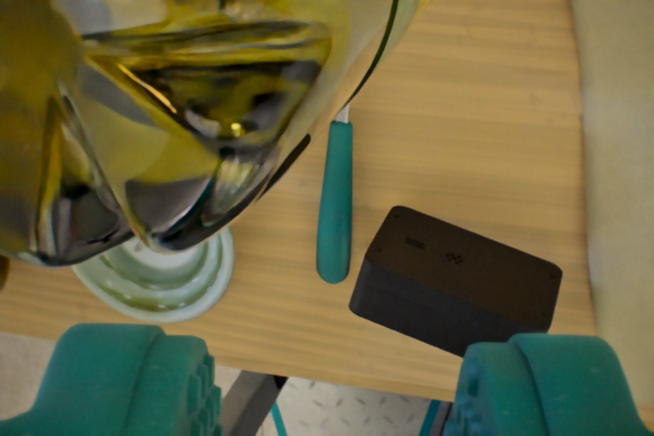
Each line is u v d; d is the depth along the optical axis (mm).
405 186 523
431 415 1101
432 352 559
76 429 71
